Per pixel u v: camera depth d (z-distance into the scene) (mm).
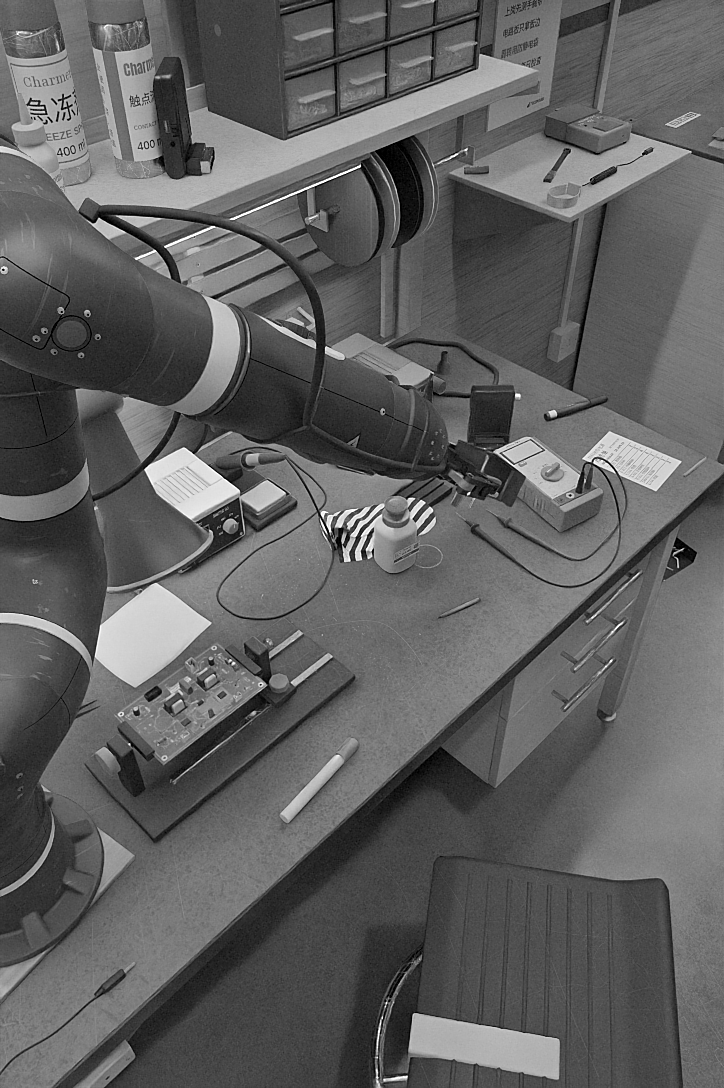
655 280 2343
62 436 814
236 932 1030
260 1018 1651
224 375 652
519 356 2437
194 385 644
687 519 2593
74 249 558
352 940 1750
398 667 1269
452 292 2065
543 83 1919
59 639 831
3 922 974
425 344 1864
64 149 1058
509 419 1582
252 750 1153
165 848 1078
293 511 1502
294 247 1562
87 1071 931
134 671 1266
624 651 1925
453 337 1882
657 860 1861
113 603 1359
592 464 1414
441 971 1209
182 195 1067
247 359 659
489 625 1322
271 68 1132
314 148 1166
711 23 2297
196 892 1040
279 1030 1637
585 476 1481
